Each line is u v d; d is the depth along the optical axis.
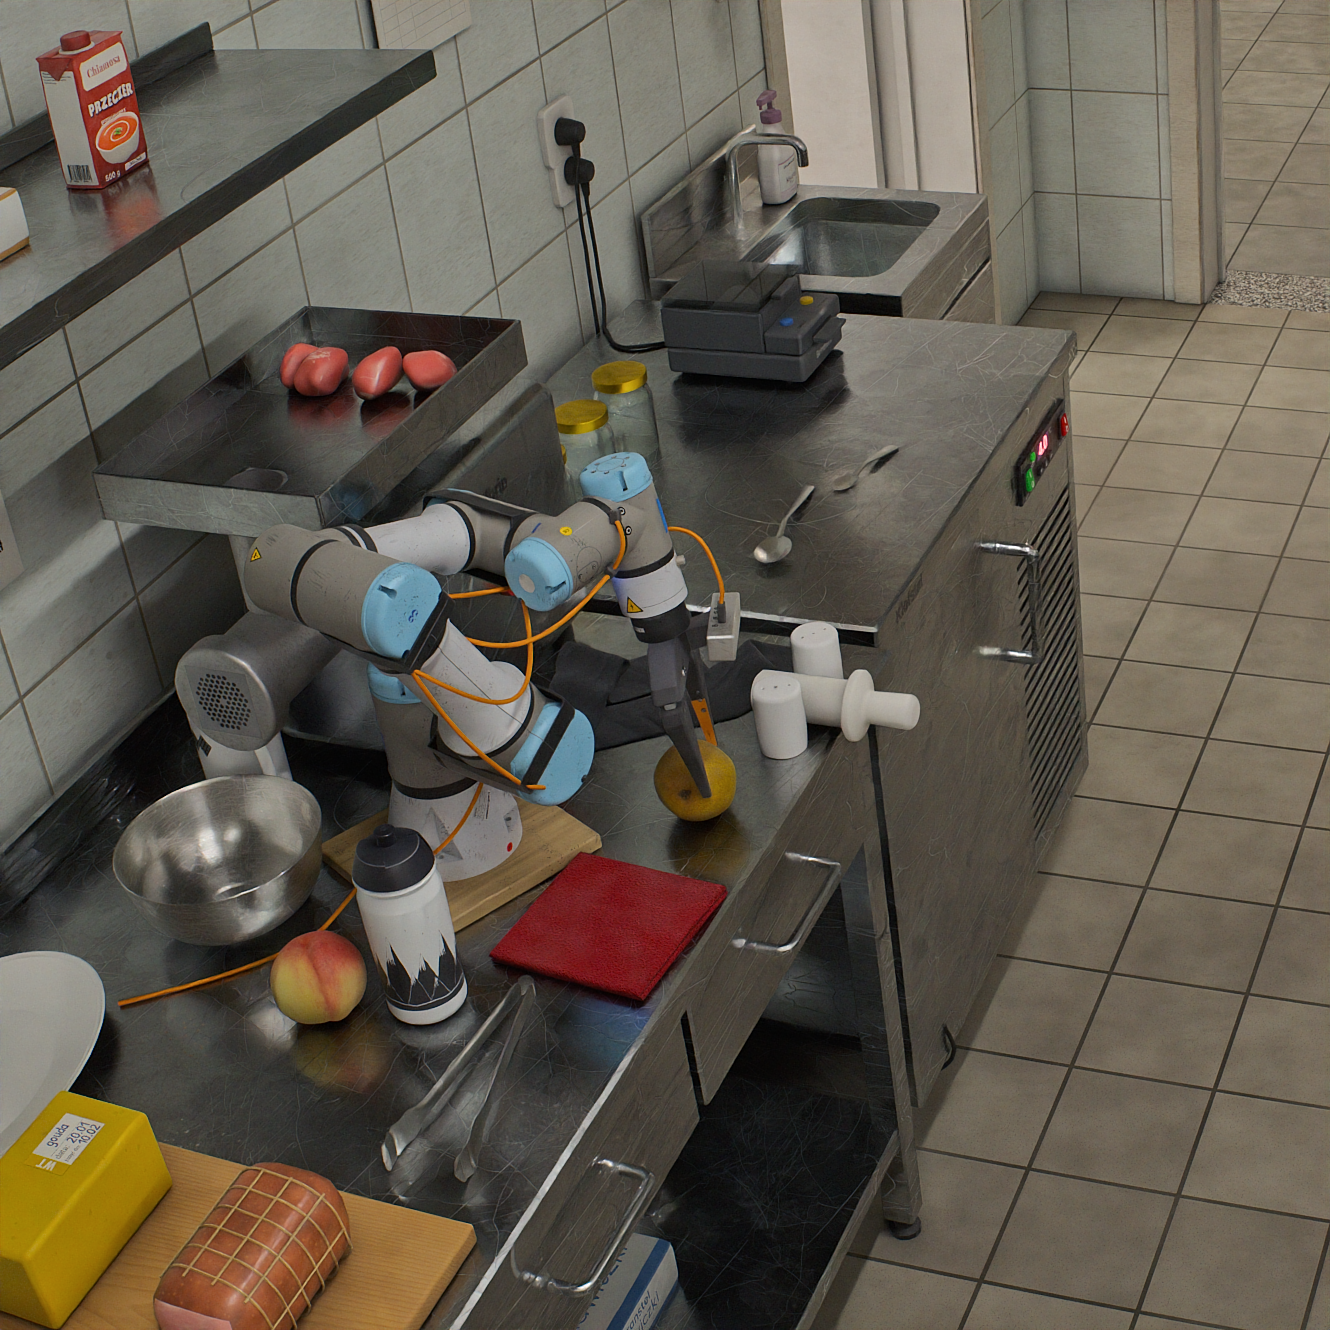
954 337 3.039
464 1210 1.701
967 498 2.659
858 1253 2.757
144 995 1.934
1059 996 3.155
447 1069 1.814
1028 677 3.043
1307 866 3.371
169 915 1.922
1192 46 4.846
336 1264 1.600
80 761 2.202
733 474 2.736
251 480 2.024
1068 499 3.144
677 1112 2.007
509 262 2.938
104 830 2.165
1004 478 2.839
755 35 3.600
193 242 2.293
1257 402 4.716
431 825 2.027
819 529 2.604
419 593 1.743
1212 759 3.625
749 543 2.586
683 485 2.720
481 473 2.180
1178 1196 2.808
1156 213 5.092
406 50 2.150
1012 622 2.926
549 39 2.966
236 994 1.938
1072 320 5.131
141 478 1.940
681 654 2.033
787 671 2.342
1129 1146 2.891
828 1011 2.729
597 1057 1.849
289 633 2.024
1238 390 4.770
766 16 3.602
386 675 1.799
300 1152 1.762
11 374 2.044
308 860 1.975
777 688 2.189
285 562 1.770
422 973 1.859
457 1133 1.776
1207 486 4.413
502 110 2.873
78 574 2.172
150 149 1.954
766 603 2.468
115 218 1.801
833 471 2.726
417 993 1.868
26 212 1.838
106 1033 1.898
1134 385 4.821
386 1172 1.740
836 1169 2.612
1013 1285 2.697
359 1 2.529
